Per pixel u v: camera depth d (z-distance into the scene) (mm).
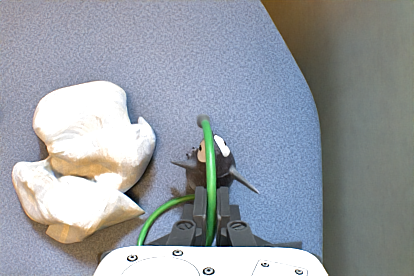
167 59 353
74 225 286
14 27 342
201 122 258
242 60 358
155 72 352
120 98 313
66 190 301
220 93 356
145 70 351
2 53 340
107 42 349
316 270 130
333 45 365
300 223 360
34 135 342
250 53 359
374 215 295
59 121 292
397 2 239
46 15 344
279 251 145
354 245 332
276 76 361
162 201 351
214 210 216
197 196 205
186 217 197
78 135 299
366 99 304
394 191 263
